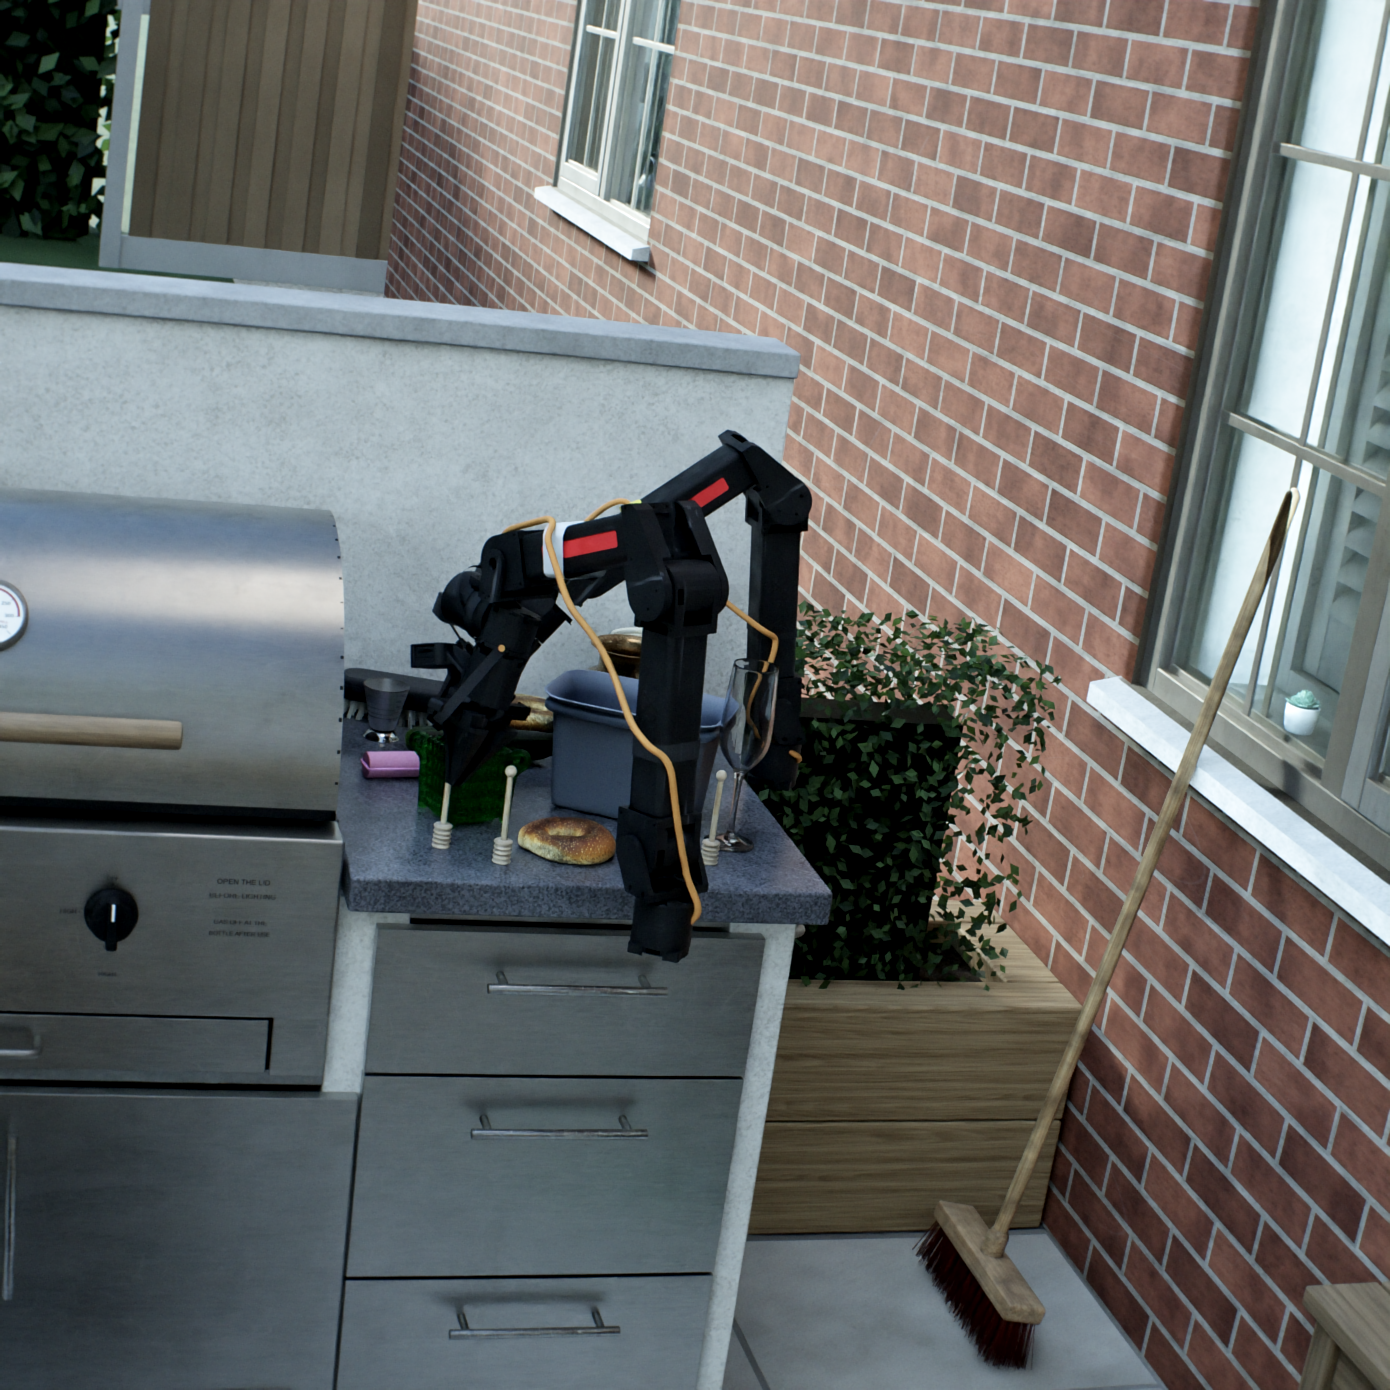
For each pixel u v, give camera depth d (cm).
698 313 614.2
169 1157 254.8
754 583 290.3
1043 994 378.4
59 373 286.0
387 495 303.5
